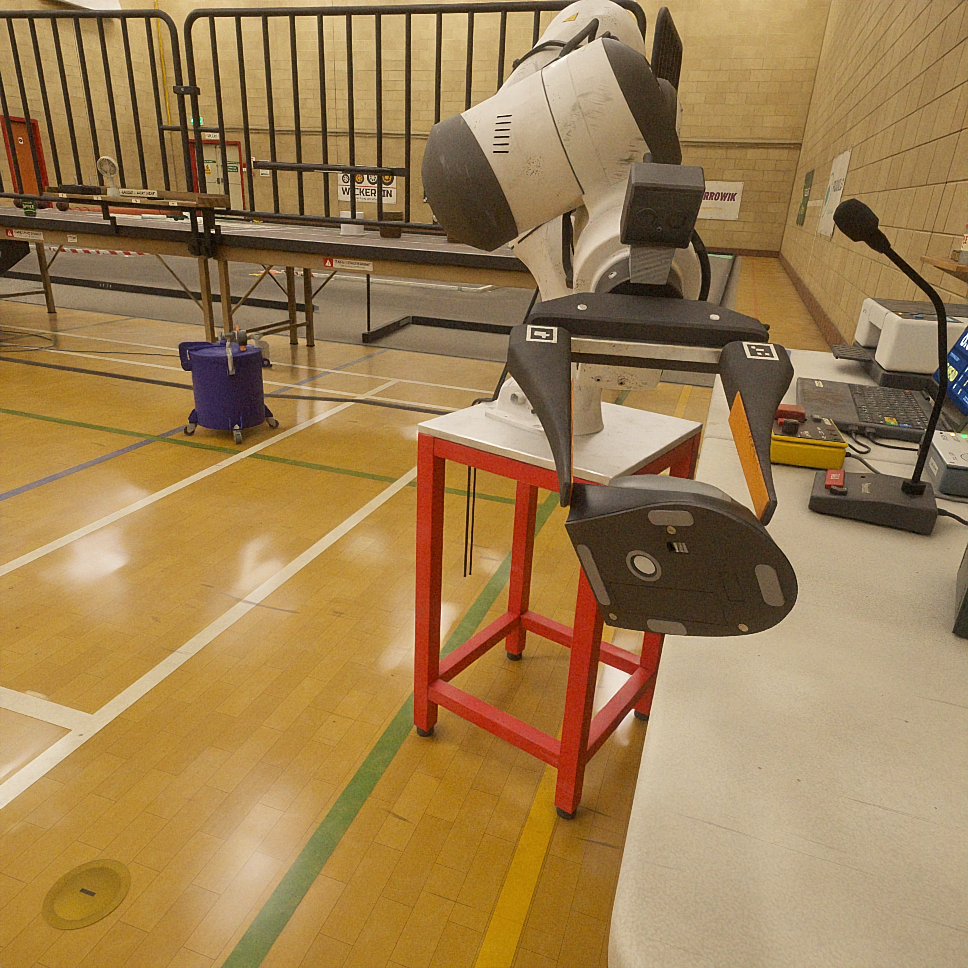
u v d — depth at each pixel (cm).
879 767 47.4
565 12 68.5
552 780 143.4
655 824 42.1
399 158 1948.6
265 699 161.9
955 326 141.3
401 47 1850.3
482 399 143.9
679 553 30.3
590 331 44.5
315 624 190.4
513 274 363.9
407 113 347.6
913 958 35.5
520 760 148.2
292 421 353.5
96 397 374.6
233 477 282.6
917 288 368.6
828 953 35.4
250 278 868.9
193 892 117.7
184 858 123.4
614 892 121.2
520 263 357.9
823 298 741.4
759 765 46.9
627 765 148.4
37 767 140.7
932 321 142.8
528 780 143.2
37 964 106.4
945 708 53.5
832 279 698.9
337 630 188.3
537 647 185.6
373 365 475.1
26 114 418.2
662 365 45.6
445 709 161.6
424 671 146.3
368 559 225.3
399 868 123.4
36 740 147.4
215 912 114.7
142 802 134.0
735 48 1620.7
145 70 2026.1
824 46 1493.8
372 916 115.2
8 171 1705.5
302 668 172.9
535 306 45.0
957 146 344.2
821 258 826.4
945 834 42.6
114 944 109.4
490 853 127.1
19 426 326.2
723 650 58.8
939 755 48.8
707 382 473.8
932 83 423.5
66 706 157.0
